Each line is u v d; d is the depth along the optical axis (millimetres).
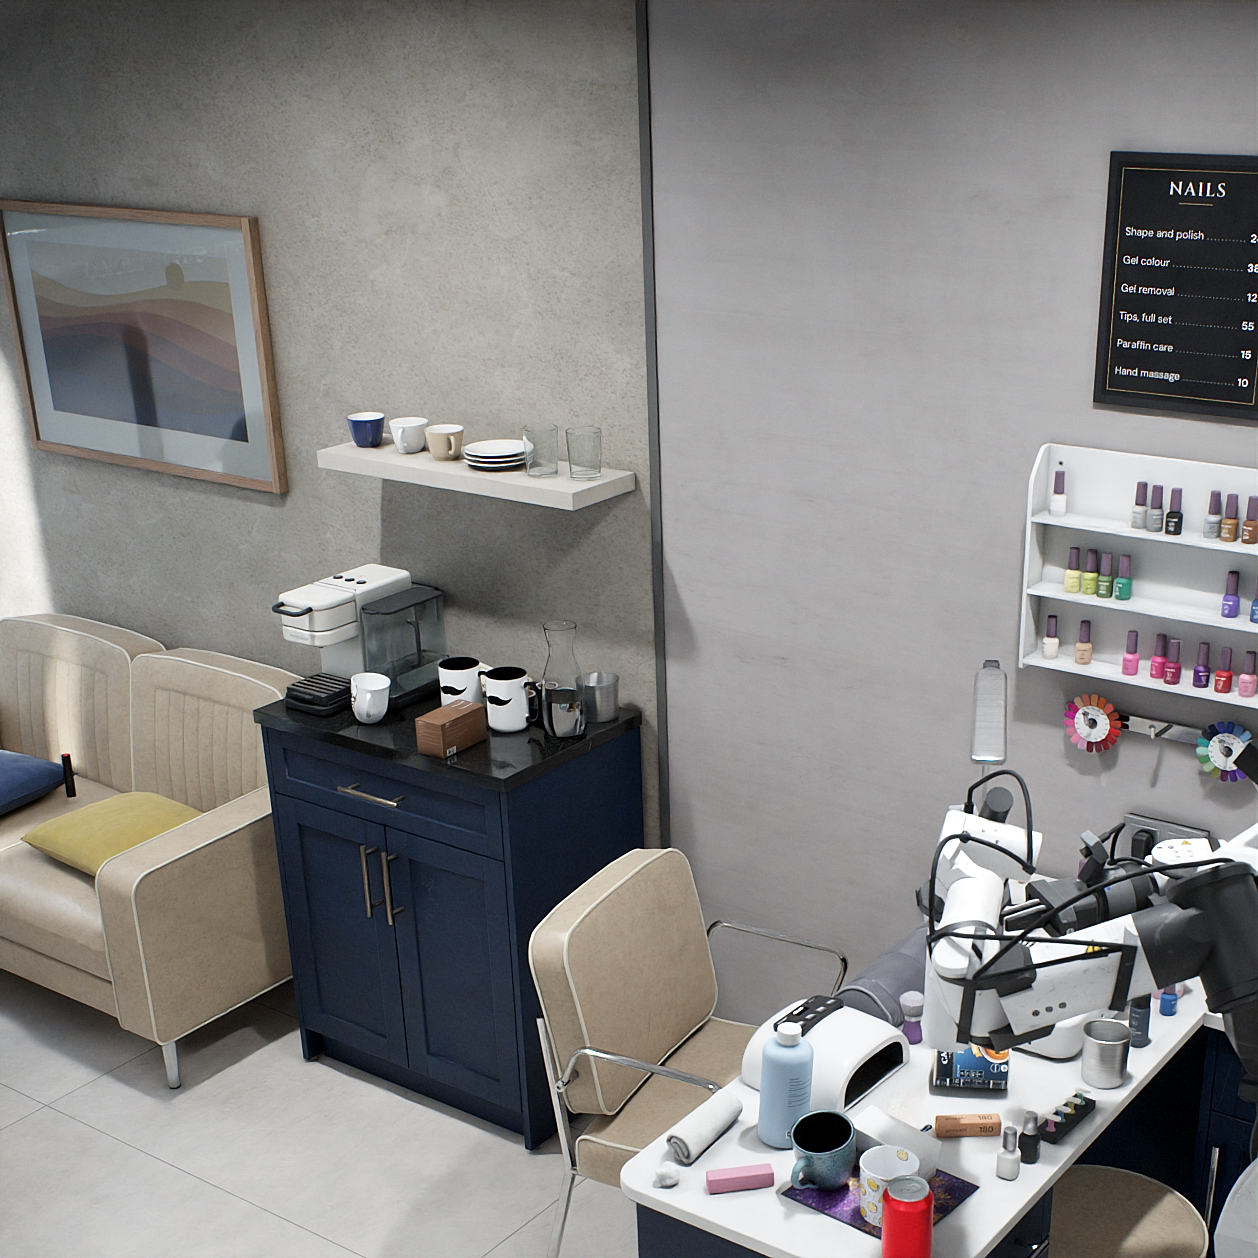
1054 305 3155
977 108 3108
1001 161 3117
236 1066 4444
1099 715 3356
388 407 4136
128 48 4199
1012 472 3312
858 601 3601
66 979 4381
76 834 4383
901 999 2996
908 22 3123
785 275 3434
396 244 3951
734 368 3572
